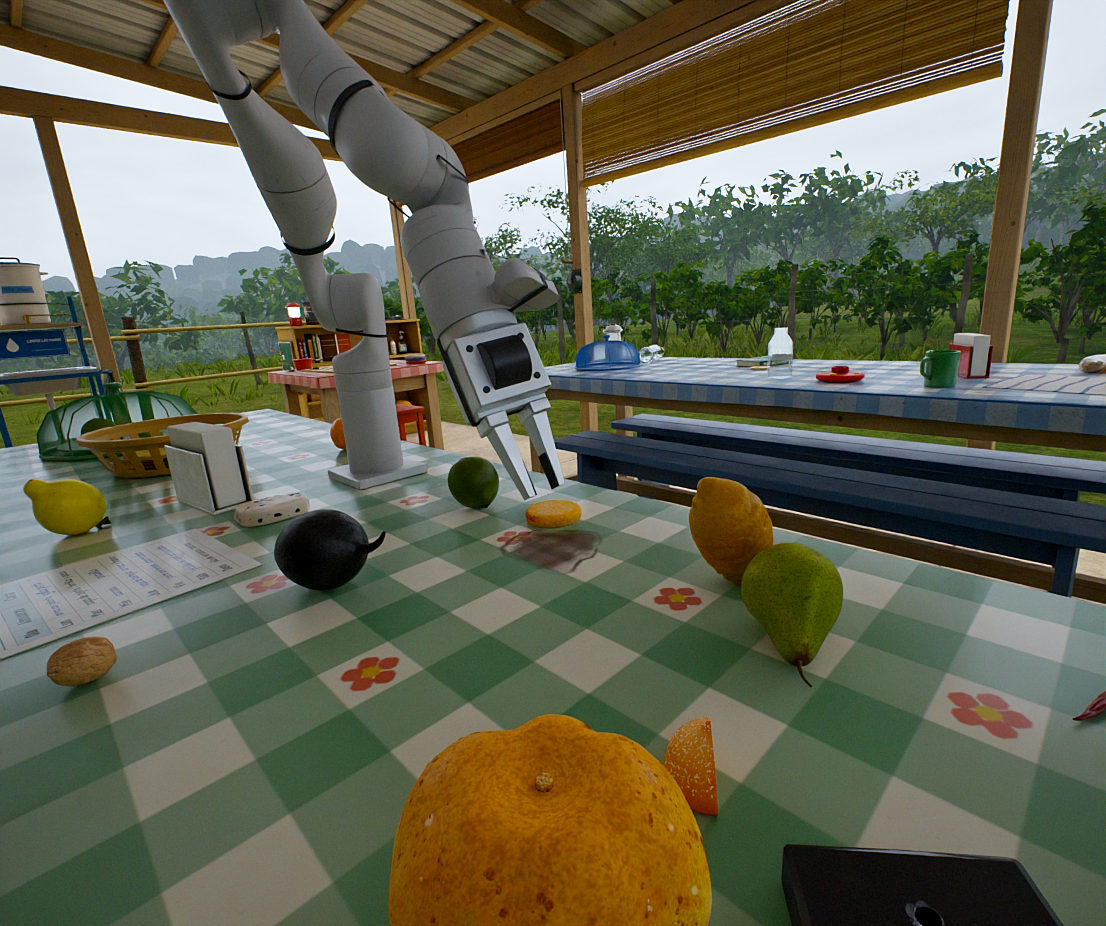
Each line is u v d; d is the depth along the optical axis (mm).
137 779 351
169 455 898
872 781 317
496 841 193
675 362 2654
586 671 429
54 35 3560
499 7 3052
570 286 3731
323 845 299
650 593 540
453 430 5230
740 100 2780
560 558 627
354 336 5019
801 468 1949
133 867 293
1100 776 311
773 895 260
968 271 6192
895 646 436
